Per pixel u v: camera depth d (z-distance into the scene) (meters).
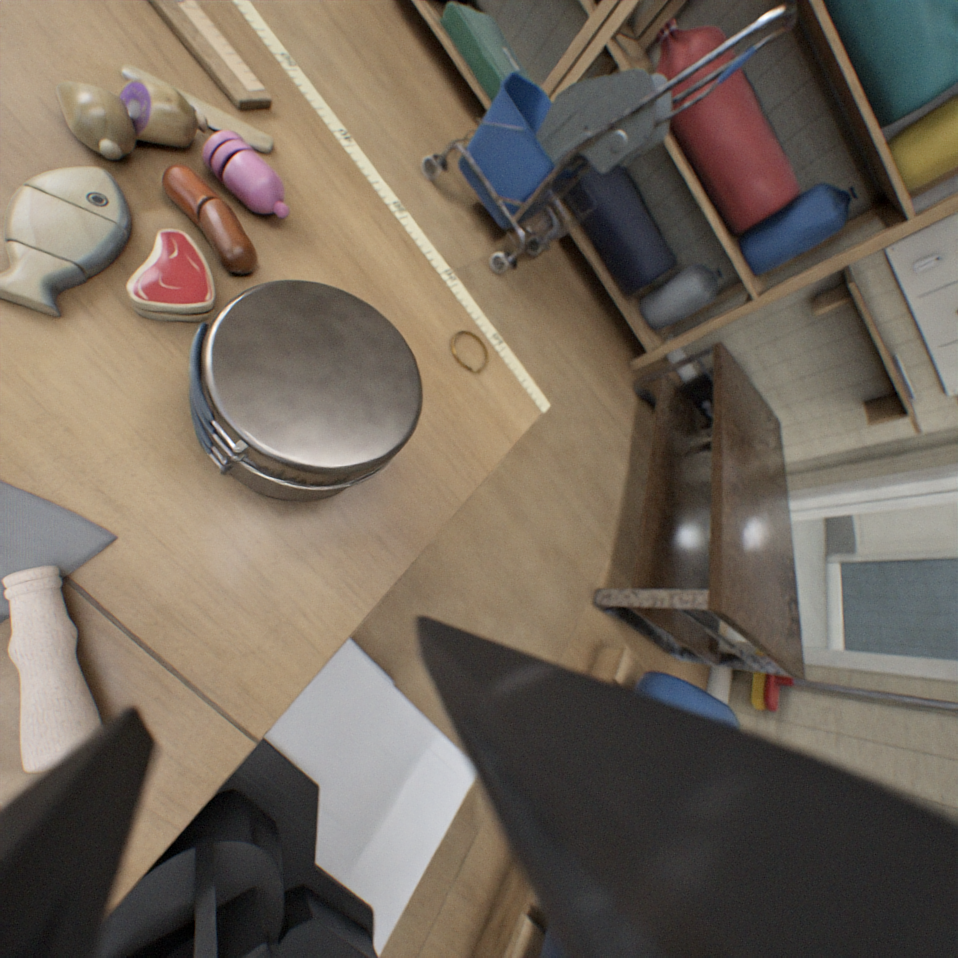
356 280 0.385
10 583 0.186
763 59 1.409
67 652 0.191
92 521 0.225
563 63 1.379
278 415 0.211
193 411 0.226
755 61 1.423
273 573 0.275
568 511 1.397
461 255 1.432
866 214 1.474
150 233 0.284
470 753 0.057
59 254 0.237
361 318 0.259
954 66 0.966
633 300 1.902
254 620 0.260
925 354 1.652
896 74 1.023
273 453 0.205
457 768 0.453
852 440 2.019
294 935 0.288
